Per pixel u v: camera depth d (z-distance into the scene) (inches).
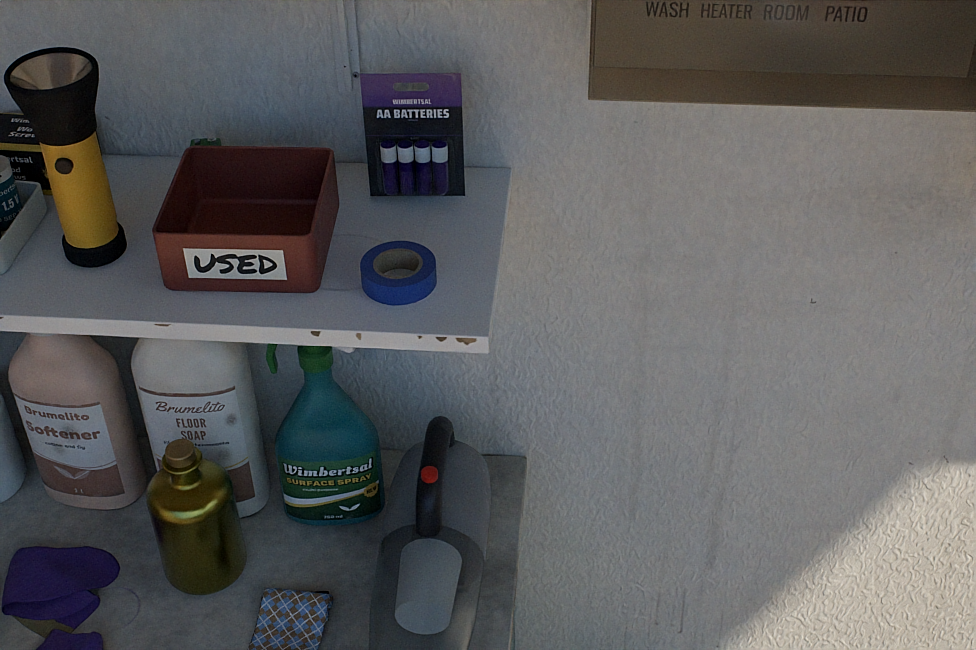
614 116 47.26
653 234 50.37
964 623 63.07
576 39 45.48
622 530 61.09
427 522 49.47
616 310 52.88
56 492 56.20
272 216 46.65
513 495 56.71
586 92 46.75
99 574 53.71
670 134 47.52
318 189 46.88
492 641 51.03
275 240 42.11
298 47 46.65
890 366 53.43
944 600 62.15
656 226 50.12
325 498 54.34
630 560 62.36
